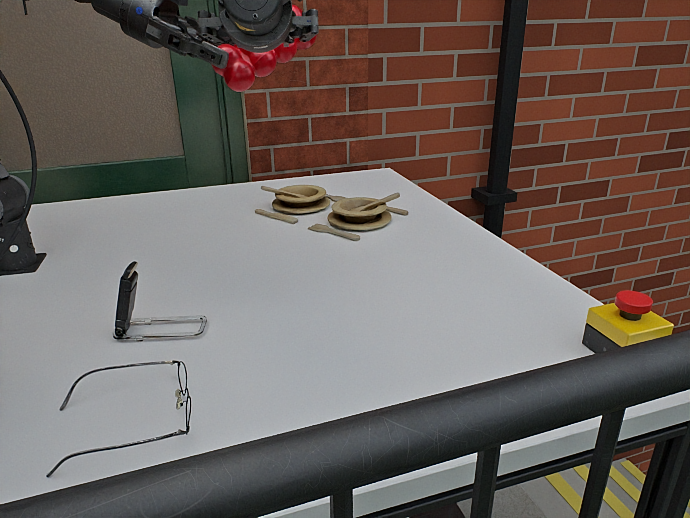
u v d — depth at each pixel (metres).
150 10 0.715
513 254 0.966
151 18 0.690
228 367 0.670
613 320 0.654
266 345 0.713
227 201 1.266
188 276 0.906
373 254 0.976
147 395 0.623
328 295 0.837
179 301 0.827
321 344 0.713
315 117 1.505
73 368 0.674
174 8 0.755
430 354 0.689
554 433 0.557
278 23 0.550
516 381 0.380
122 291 0.703
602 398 0.386
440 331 0.738
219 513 0.306
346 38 1.449
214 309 0.803
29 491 0.500
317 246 1.013
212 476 0.310
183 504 0.300
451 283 0.867
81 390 0.634
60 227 1.127
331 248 1.004
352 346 0.708
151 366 0.675
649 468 0.704
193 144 1.511
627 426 0.582
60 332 0.751
